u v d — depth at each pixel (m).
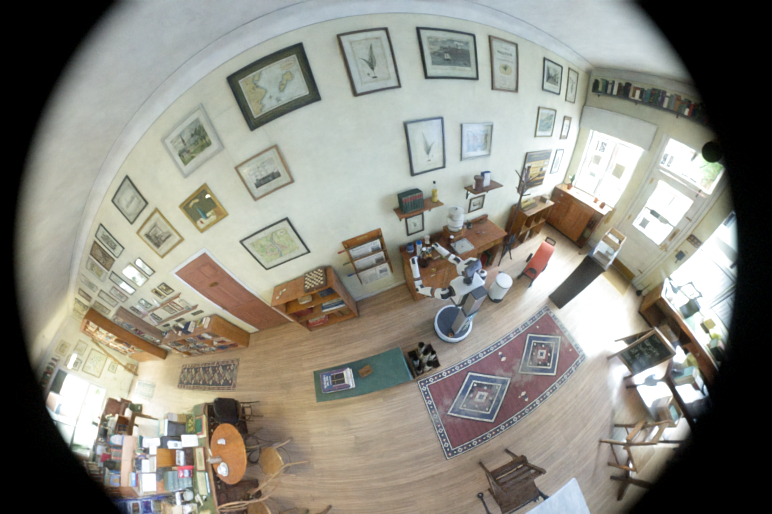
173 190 0.897
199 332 1.881
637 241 0.962
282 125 0.991
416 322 2.335
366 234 1.947
